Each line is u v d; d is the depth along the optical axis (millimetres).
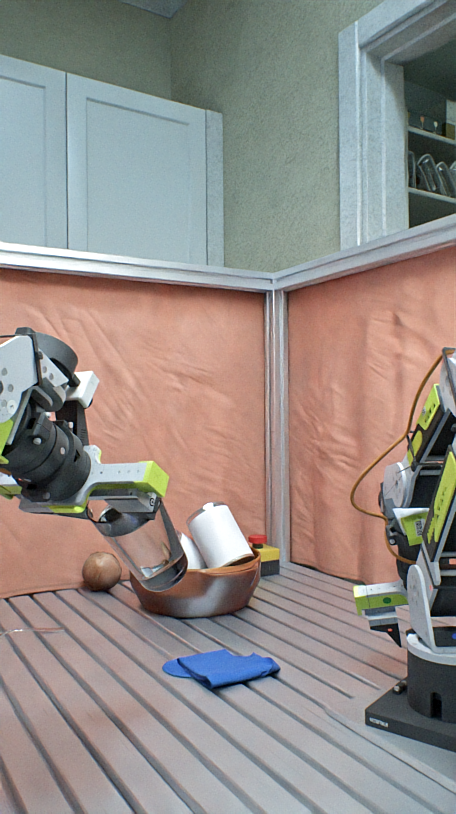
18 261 1233
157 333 1431
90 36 2123
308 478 1498
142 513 647
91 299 1356
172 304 1451
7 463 541
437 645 702
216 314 1495
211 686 842
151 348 1421
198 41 2119
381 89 1517
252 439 1550
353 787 618
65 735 723
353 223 1509
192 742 705
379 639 1014
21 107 1686
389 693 761
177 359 1456
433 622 1092
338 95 1571
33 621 1117
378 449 1291
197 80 2126
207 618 1141
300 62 1689
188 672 883
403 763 659
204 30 2087
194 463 1469
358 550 1363
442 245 1124
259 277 1500
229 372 1510
